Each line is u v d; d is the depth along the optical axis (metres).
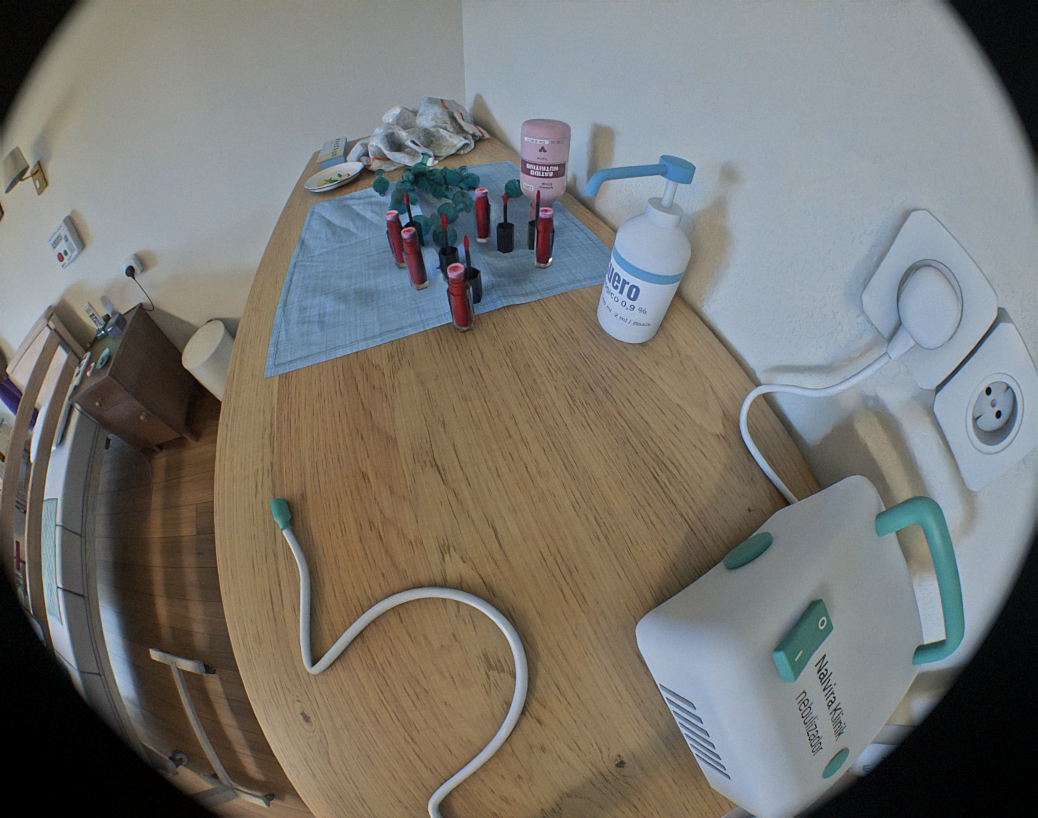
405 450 0.219
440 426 0.232
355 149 0.577
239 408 0.230
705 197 0.262
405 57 0.677
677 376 0.260
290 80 0.578
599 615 0.147
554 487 0.204
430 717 0.099
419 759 0.073
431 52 0.692
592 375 0.261
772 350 0.238
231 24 0.331
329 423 0.229
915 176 0.066
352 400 0.243
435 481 0.205
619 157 0.359
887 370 0.125
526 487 0.204
